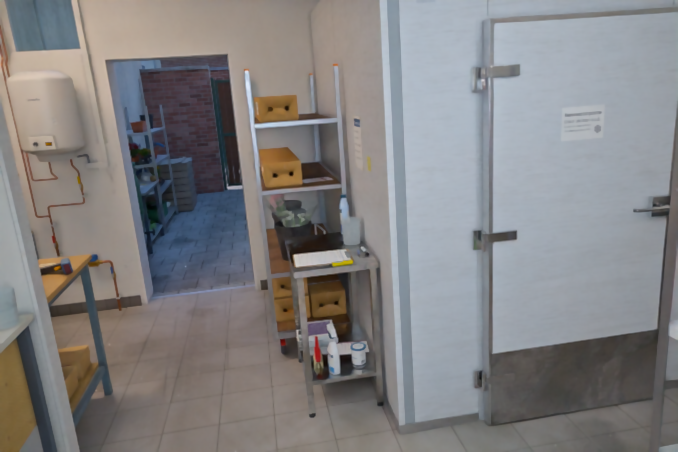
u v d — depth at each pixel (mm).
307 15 4381
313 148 4650
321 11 3782
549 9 2333
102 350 3206
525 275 2547
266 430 2823
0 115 2134
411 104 2324
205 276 5364
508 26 2246
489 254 2485
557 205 2488
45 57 4118
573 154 2441
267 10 4318
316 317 3717
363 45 2582
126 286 4646
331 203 4352
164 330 4155
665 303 1559
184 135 9860
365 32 2511
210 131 9926
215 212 8392
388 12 2215
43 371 2346
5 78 4047
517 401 2712
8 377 2136
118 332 4180
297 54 4440
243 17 4298
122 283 4634
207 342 3895
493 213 2440
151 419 2998
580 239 2554
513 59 2284
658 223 2609
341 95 3336
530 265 2539
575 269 2589
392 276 2502
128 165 4569
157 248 6531
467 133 2401
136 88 9010
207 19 4255
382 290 2761
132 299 4676
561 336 2667
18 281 2237
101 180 4402
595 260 2596
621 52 2364
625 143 2474
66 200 4391
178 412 3045
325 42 3741
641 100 2436
